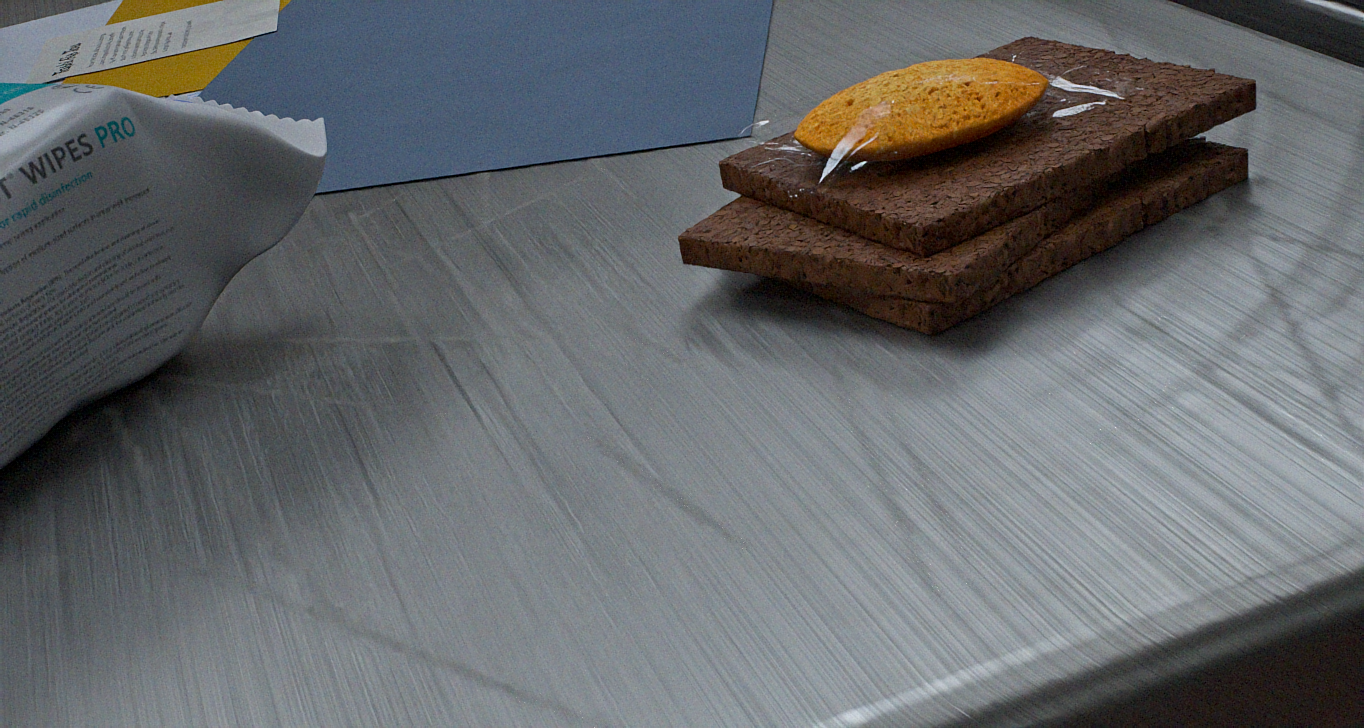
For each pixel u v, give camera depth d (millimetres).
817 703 307
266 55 738
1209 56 555
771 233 448
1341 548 322
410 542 377
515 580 357
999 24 618
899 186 440
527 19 719
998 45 598
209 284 480
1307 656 317
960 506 354
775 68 617
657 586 347
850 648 319
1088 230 440
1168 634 312
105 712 341
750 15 674
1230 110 460
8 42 843
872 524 353
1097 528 339
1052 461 363
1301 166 470
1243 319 402
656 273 480
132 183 452
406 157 597
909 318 423
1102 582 324
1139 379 386
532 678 327
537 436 409
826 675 313
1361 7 572
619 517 372
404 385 445
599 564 357
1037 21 614
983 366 403
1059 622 315
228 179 475
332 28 759
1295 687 319
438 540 376
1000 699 304
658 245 496
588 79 637
